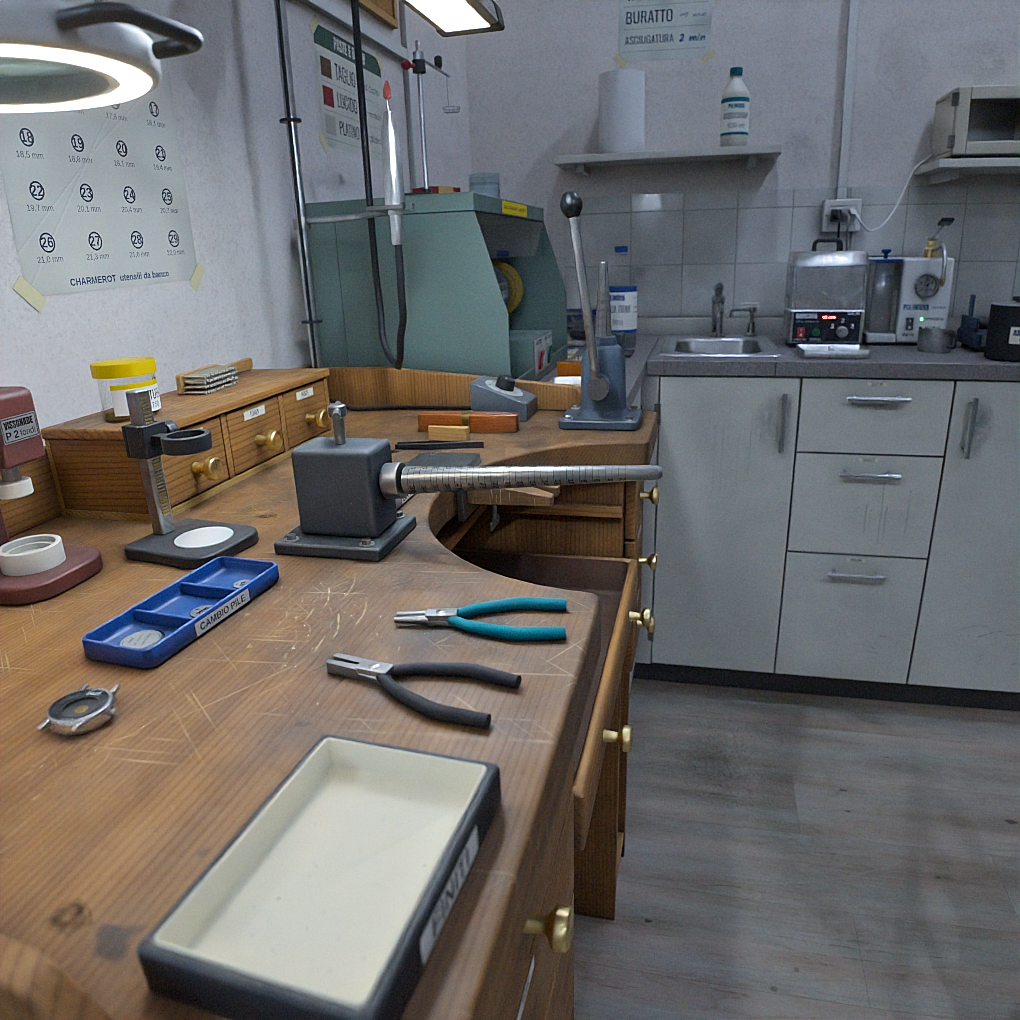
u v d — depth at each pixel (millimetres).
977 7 1753
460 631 509
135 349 919
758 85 1937
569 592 561
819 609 1815
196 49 335
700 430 1743
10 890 300
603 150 1976
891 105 1875
